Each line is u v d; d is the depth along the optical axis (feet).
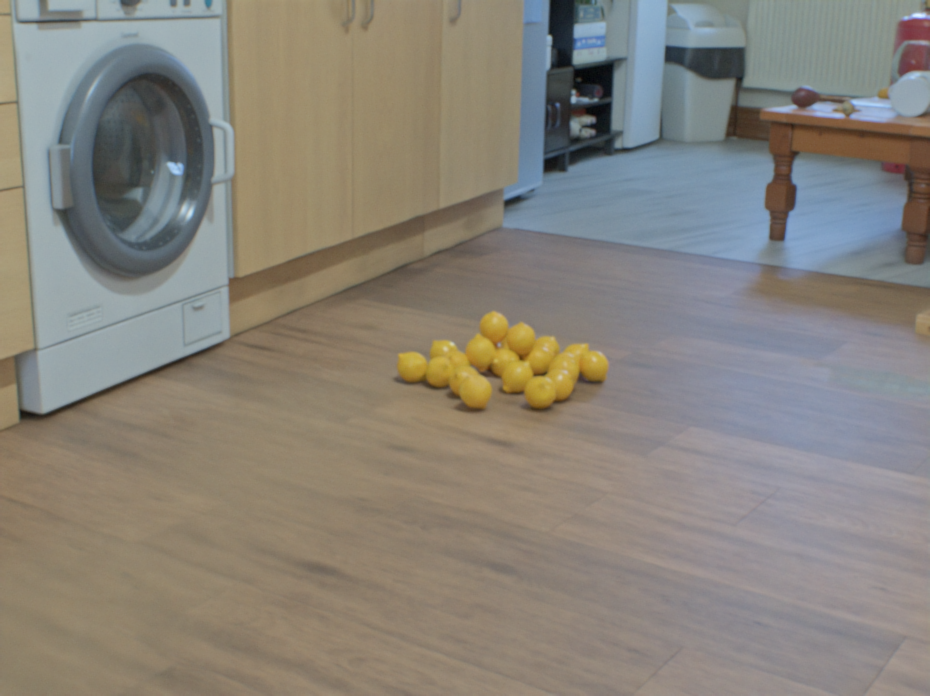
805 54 21.466
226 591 5.753
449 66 12.153
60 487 6.857
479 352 8.719
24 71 7.284
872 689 5.076
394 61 11.163
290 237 9.999
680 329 10.251
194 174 8.717
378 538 6.329
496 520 6.570
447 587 5.839
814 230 14.500
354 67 10.551
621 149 21.021
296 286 10.490
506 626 5.501
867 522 6.653
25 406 7.836
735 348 9.756
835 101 14.312
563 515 6.651
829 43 21.121
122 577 5.862
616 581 5.936
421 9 11.495
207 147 8.725
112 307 8.250
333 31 10.177
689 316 10.655
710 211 15.544
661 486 7.062
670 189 17.111
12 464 7.158
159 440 7.574
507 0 13.185
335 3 10.149
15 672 5.054
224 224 9.255
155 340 8.702
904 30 18.553
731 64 22.002
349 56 10.454
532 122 15.574
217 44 8.897
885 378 9.092
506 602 5.712
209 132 8.715
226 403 8.248
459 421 8.017
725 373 9.127
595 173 18.363
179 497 6.764
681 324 10.401
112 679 5.020
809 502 6.892
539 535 6.406
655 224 14.634
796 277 12.160
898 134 12.674
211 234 9.127
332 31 10.163
